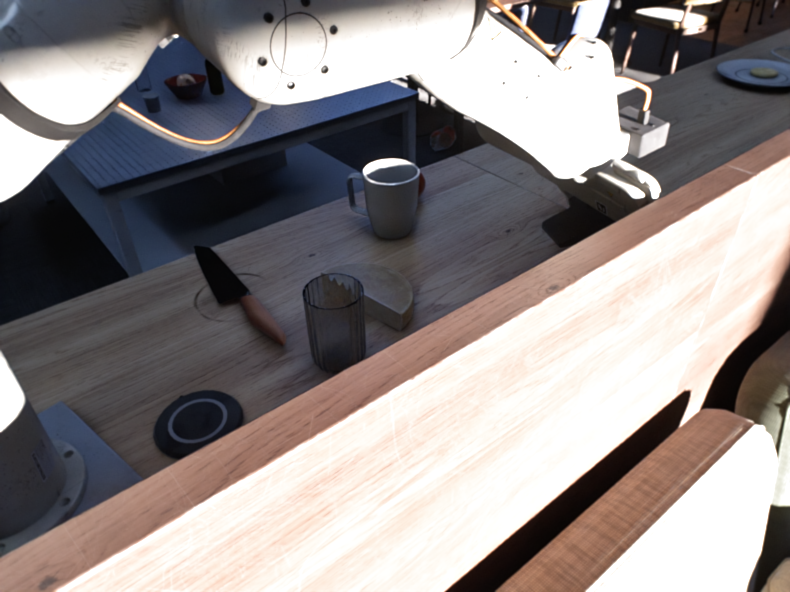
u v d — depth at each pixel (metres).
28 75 0.344
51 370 0.698
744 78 1.423
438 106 4.321
